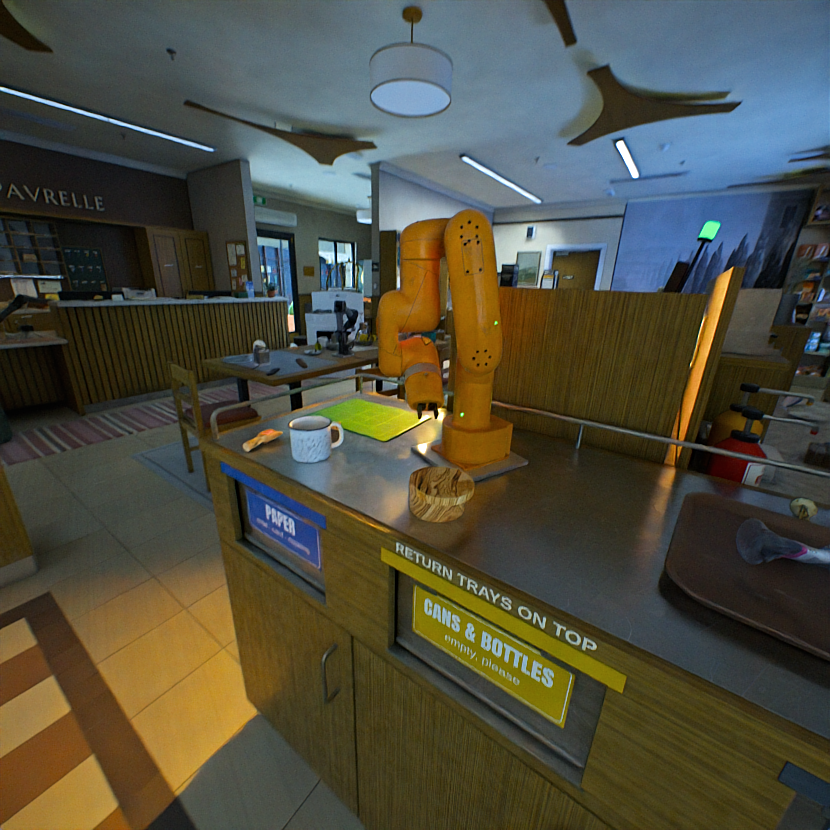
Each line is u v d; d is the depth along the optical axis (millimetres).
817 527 601
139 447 3115
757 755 362
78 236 5150
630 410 867
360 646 727
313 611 800
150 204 5749
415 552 560
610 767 463
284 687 996
